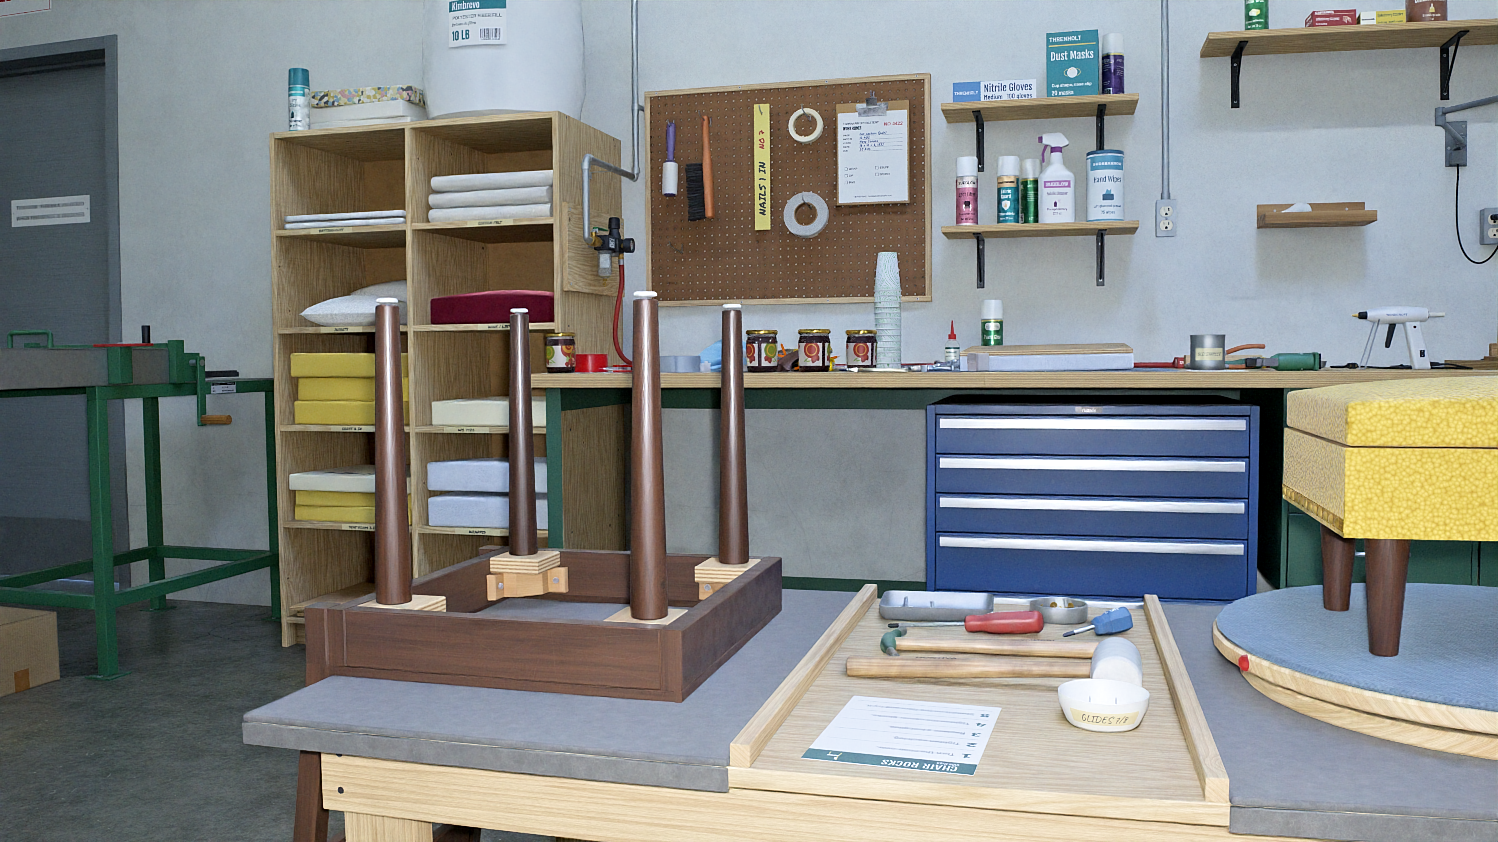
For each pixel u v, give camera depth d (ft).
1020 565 9.557
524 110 11.524
